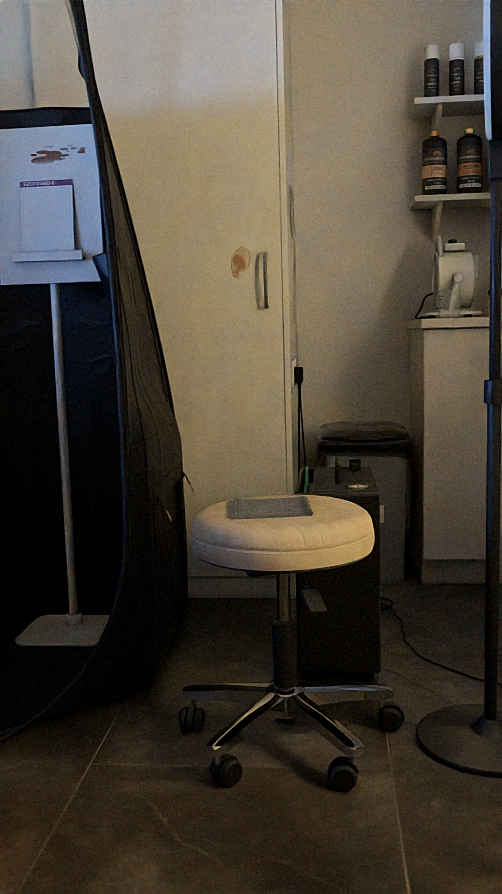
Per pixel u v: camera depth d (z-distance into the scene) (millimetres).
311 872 1312
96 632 2377
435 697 1928
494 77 1413
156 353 2499
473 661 2130
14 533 2688
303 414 3168
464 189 2860
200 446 2643
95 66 2514
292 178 2952
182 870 1324
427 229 3031
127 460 1666
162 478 2121
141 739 1767
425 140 2875
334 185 3042
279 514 1615
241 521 1581
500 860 1327
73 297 2501
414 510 3004
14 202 2292
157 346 2516
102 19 2493
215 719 1850
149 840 1406
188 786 1576
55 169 2269
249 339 2581
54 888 1288
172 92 2503
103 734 1794
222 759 1572
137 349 2169
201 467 2652
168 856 1361
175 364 2615
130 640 1823
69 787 1581
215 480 2653
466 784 1554
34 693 2007
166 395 2540
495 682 1690
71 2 1604
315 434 3174
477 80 2829
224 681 2053
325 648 2002
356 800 1512
